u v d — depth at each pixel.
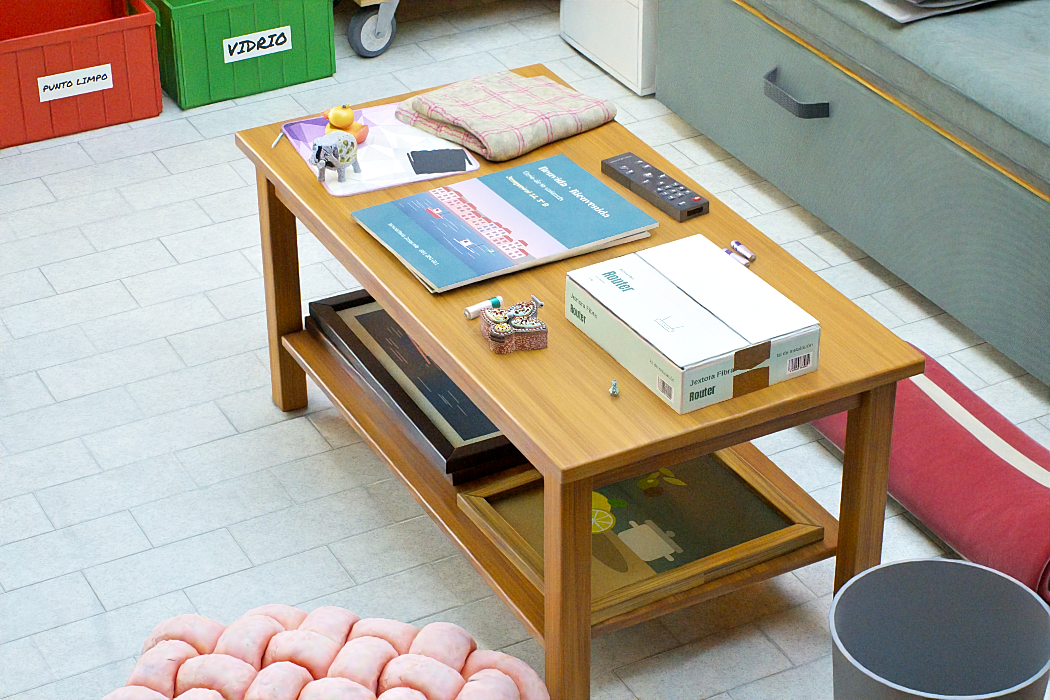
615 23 4.188
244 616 2.702
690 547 2.792
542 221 2.871
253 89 4.208
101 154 4.017
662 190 2.937
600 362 2.620
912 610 2.559
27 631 2.887
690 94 3.984
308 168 3.036
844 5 3.503
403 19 4.508
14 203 3.863
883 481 2.732
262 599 2.939
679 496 2.883
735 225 2.895
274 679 2.533
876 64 3.457
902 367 2.613
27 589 2.960
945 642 2.575
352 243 2.862
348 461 3.204
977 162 3.306
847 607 2.503
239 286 3.621
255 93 4.220
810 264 3.669
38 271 3.666
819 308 2.719
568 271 2.798
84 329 3.512
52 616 2.912
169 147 4.038
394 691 2.526
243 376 3.395
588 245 2.821
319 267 3.671
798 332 2.561
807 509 2.873
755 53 3.760
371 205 2.947
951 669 2.587
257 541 3.046
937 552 3.015
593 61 4.334
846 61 3.533
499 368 2.610
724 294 2.626
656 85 4.083
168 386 3.373
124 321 3.532
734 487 2.899
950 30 3.381
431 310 2.721
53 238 3.758
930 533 3.051
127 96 4.093
